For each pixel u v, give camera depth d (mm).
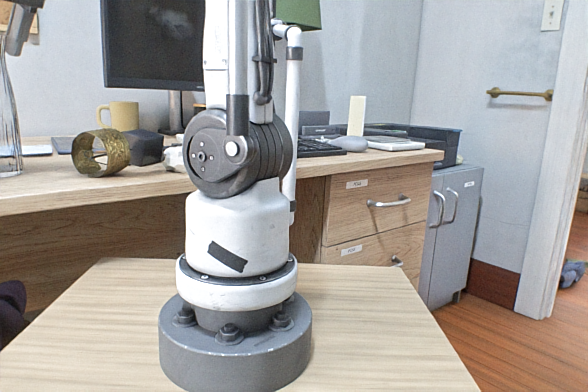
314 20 1408
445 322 1781
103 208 1119
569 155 1644
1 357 425
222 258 381
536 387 1385
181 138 1106
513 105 1802
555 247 1745
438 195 1569
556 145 1676
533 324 1785
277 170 402
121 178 670
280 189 1089
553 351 1591
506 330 1734
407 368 439
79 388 389
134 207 1171
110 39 992
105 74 1005
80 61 1170
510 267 1901
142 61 1050
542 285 1785
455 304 1940
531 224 1790
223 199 384
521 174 1814
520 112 1784
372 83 1947
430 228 1612
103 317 511
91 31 1171
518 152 1812
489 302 1971
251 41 357
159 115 1345
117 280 609
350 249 1045
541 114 1722
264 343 391
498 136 1868
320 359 448
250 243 380
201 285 383
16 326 725
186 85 1135
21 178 641
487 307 1923
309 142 1068
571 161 1654
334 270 671
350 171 952
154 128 1344
